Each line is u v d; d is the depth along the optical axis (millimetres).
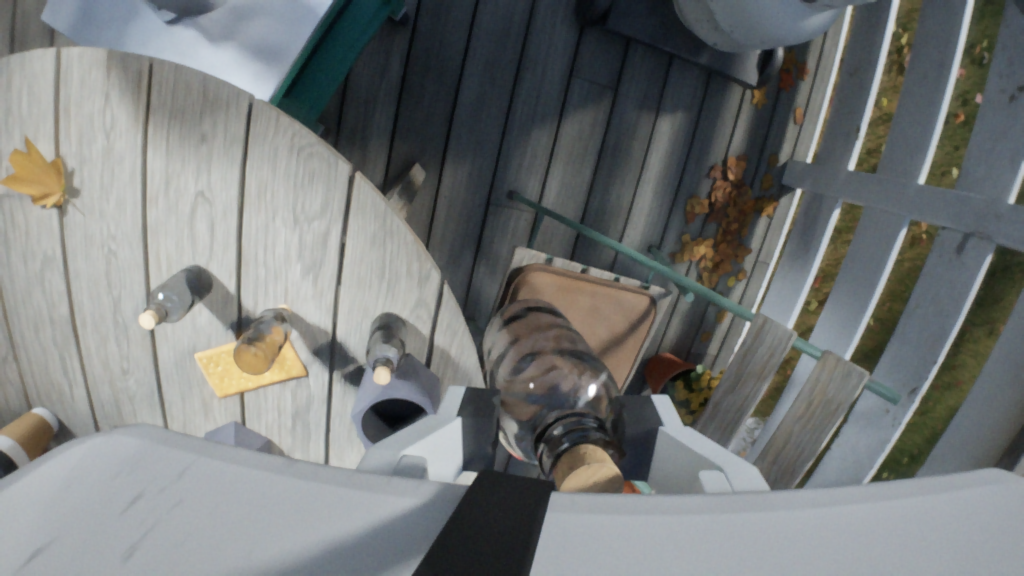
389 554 50
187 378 436
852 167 1070
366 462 79
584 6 938
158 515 51
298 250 411
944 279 767
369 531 54
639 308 762
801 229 1226
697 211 1267
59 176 333
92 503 50
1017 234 598
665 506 58
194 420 456
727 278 1391
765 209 1320
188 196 372
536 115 1101
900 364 844
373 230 417
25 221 341
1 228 337
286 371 449
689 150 1209
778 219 1348
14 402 404
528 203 1097
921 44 835
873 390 486
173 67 329
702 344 1473
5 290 358
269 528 52
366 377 439
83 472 55
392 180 1097
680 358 1475
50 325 383
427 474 80
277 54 499
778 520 52
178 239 384
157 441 67
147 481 57
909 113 879
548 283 714
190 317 413
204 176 369
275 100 548
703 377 1178
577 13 983
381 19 782
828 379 526
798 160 1283
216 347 430
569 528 55
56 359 398
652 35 929
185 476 60
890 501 51
